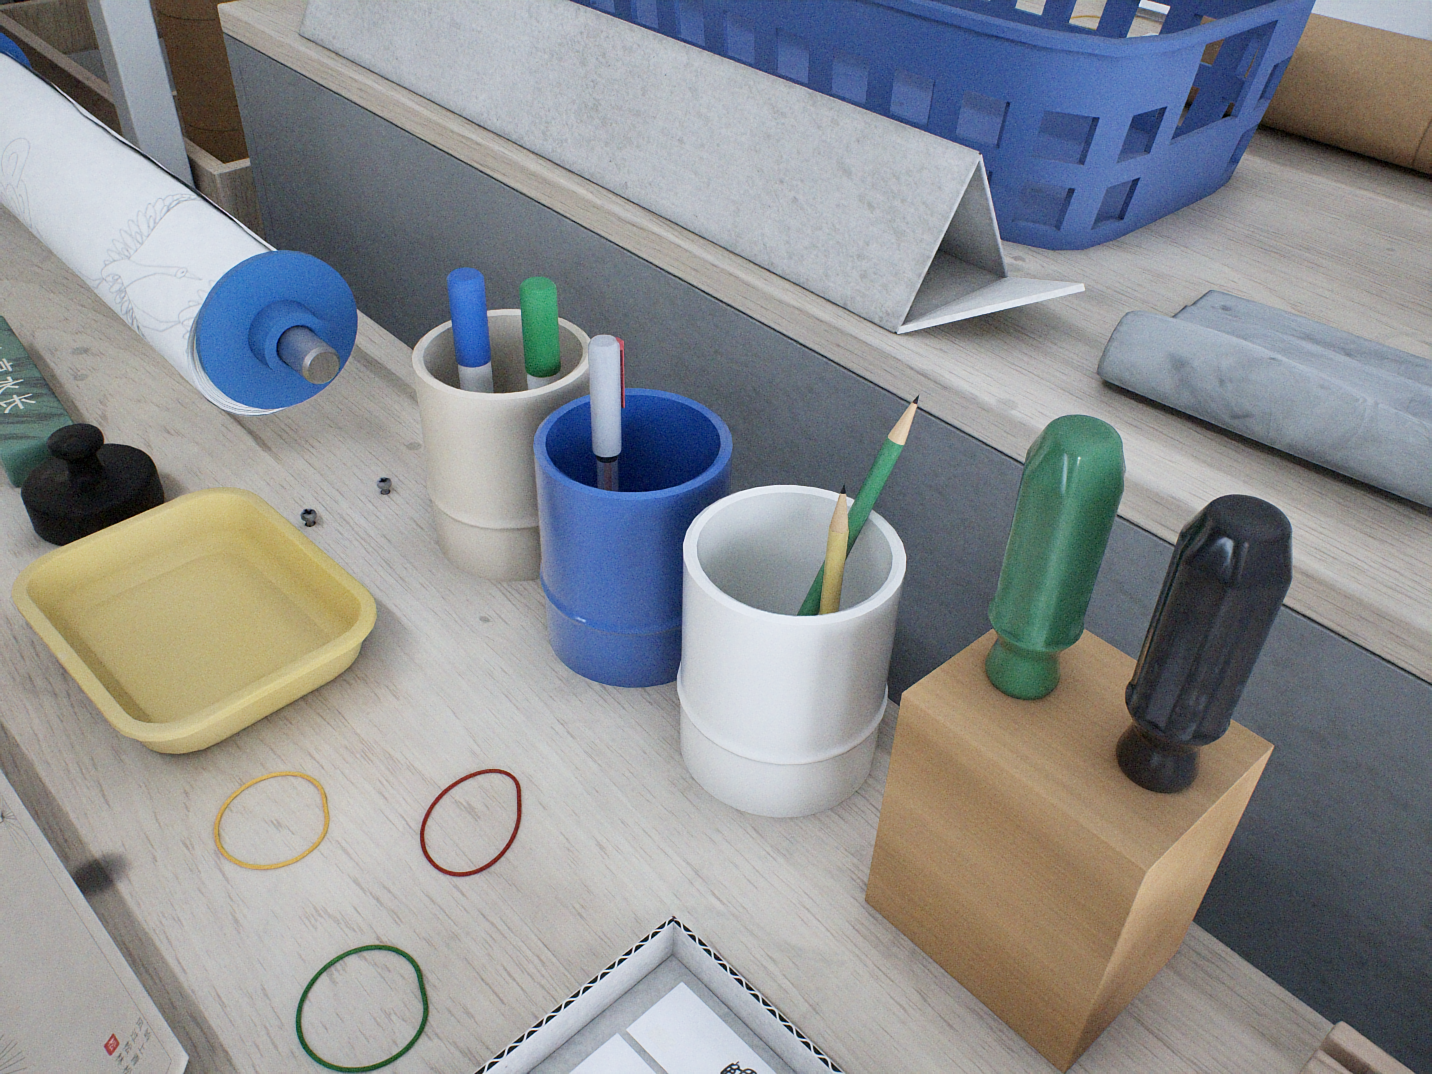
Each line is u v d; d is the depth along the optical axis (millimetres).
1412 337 570
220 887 454
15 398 669
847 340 565
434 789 493
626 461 561
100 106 1256
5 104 786
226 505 603
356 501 644
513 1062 387
